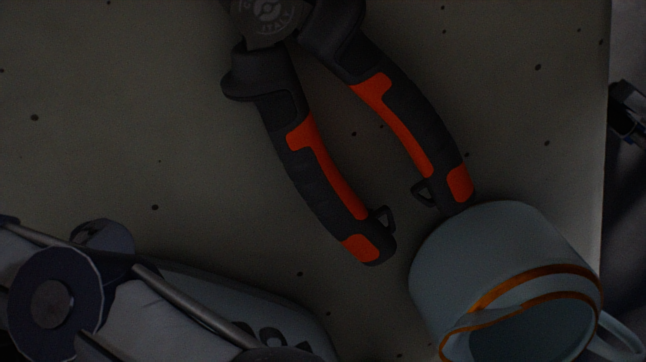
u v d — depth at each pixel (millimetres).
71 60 263
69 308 99
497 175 363
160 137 293
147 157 296
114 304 99
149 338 97
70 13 254
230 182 316
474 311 323
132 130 287
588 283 333
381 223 333
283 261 353
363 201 346
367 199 346
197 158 304
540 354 377
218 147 304
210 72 283
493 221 347
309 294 372
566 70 337
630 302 1823
